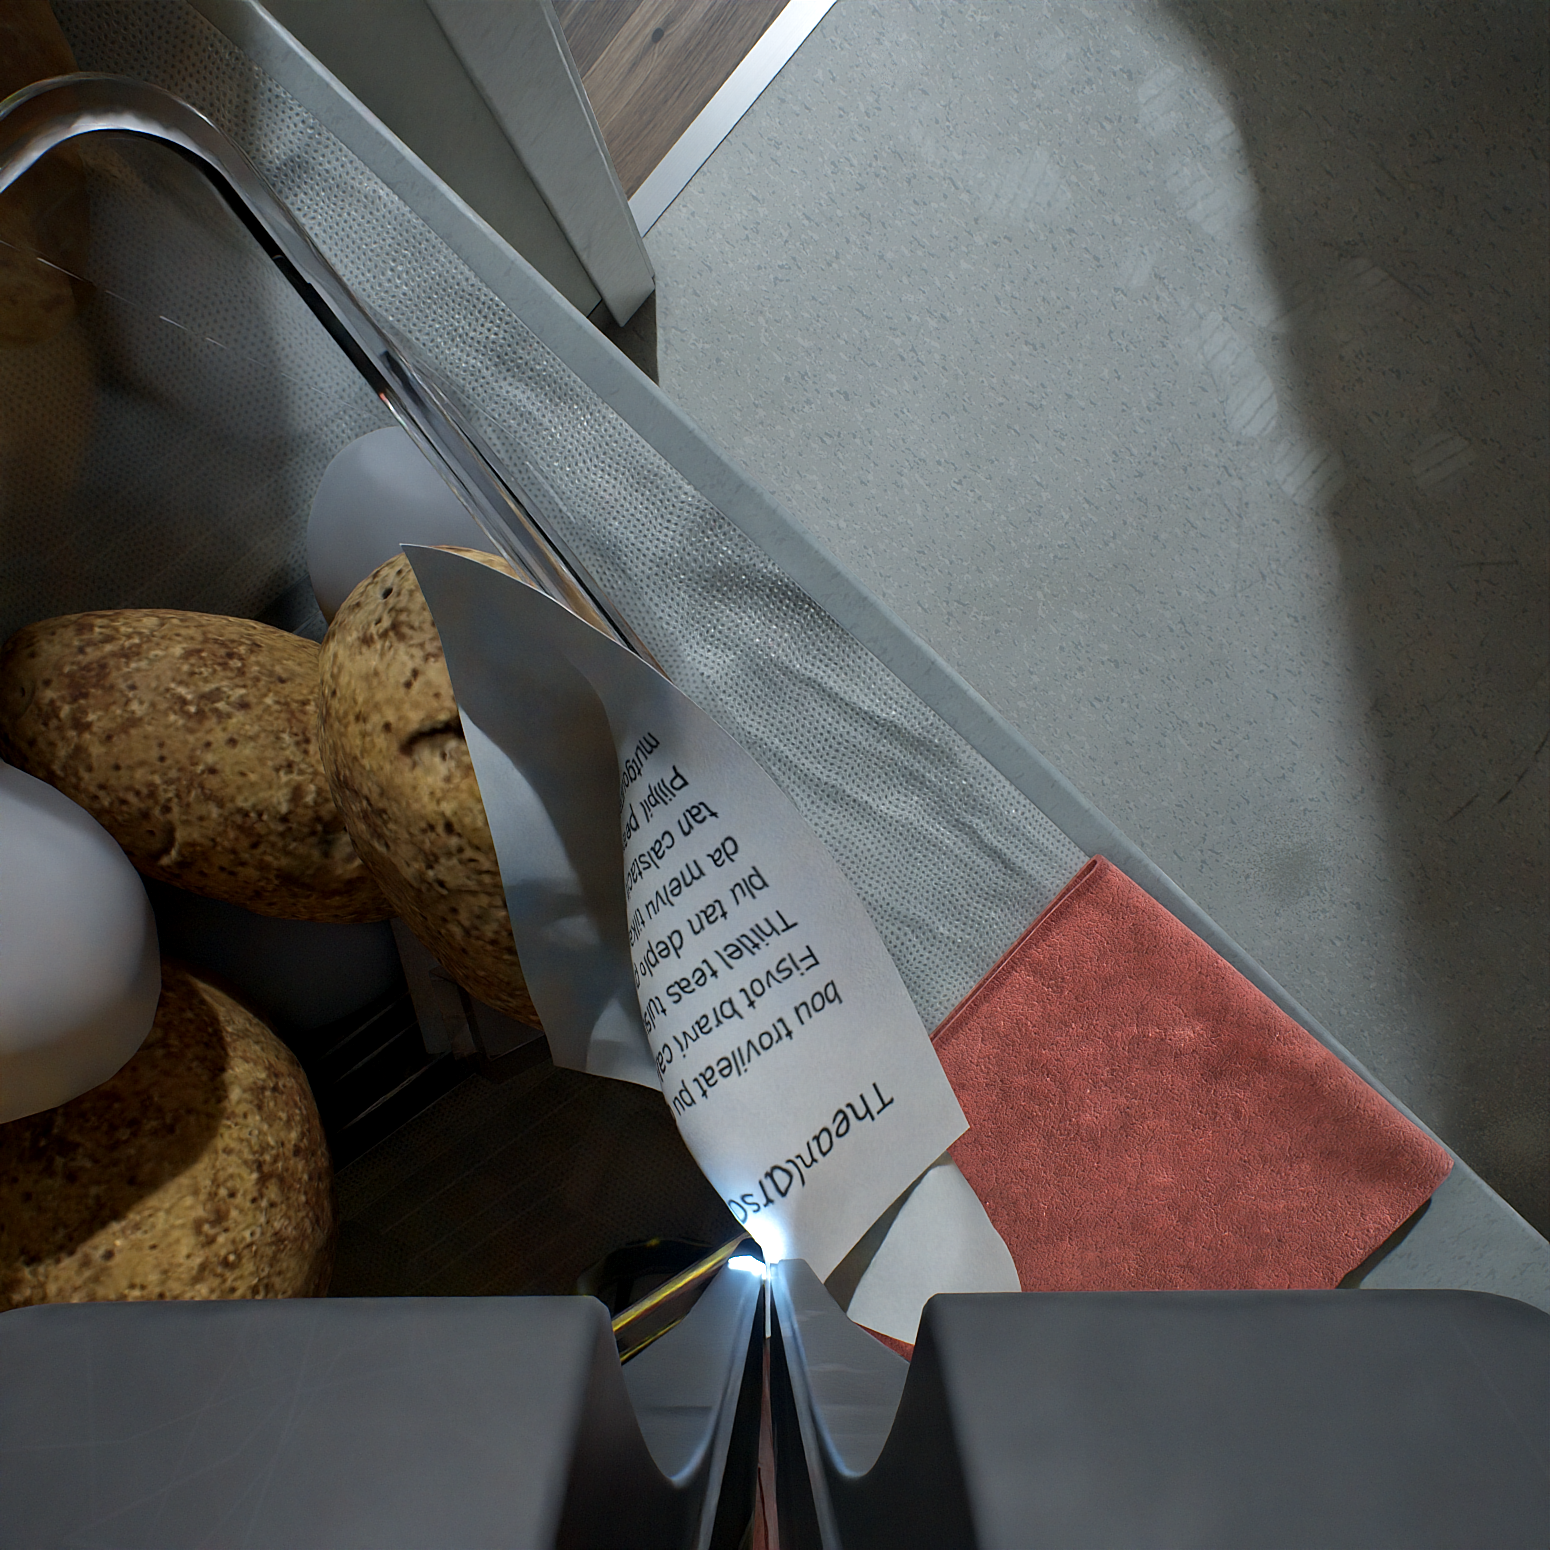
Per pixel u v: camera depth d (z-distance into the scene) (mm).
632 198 1096
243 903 206
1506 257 1113
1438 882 1251
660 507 281
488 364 273
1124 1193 313
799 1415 72
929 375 1134
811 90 1078
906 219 1103
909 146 1088
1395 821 1236
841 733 293
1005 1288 134
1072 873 302
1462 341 1129
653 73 1074
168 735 185
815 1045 126
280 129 262
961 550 1172
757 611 287
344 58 502
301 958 243
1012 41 1069
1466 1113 1312
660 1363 82
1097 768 1222
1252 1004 299
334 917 216
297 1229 208
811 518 1164
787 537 284
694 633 287
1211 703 1207
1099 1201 314
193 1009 209
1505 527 1168
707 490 281
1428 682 1203
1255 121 1085
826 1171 123
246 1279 196
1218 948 308
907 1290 127
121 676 185
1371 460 1153
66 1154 184
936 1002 310
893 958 307
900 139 1087
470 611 141
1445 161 1094
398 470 213
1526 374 1136
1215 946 307
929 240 1107
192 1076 199
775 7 1062
